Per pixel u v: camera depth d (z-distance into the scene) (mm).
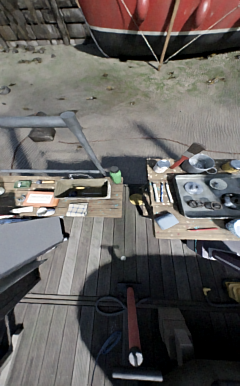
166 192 472
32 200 684
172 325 739
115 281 946
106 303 887
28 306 890
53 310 881
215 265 976
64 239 1034
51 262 1016
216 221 417
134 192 1295
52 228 945
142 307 872
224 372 497
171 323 752
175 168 523
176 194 455
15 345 774
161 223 398
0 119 319
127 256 1022
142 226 1130
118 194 758
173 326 733
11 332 831
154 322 836
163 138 2847
